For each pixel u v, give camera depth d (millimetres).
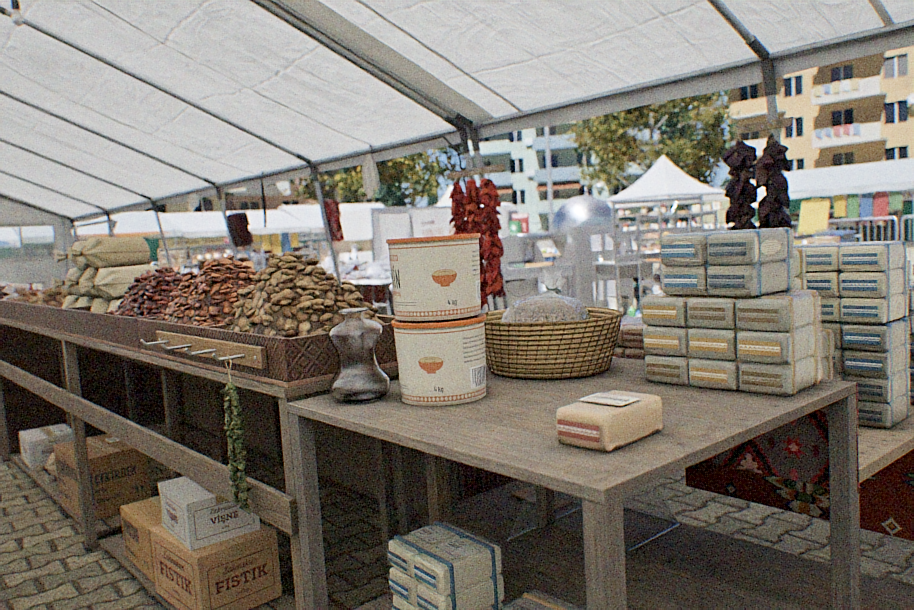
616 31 3387
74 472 3559
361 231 16852
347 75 4531
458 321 1497
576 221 9596
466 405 1502
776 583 2202
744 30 3115
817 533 2949
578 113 4145
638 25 3305
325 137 5642
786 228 1482
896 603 2048
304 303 1758
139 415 5517
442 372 1502
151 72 5309
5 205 11819
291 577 2857
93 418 2871
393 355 1834
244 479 1762
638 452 1121
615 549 997
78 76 5618
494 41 3702
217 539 2522
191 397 5378
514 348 1702
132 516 2926
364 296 11078
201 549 2475
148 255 3208
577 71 3817
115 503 3560
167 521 2642
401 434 1317
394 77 4340
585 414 1145
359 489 3734
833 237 10334
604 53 3585
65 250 12344
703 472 2656
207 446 4853
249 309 1893
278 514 1706
